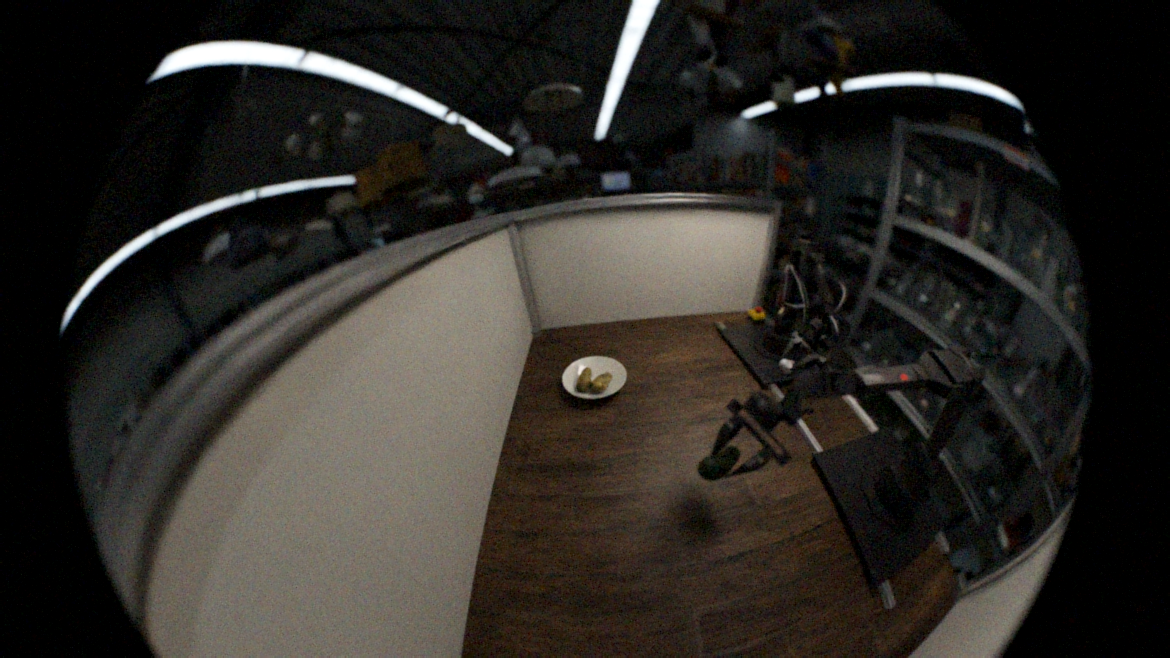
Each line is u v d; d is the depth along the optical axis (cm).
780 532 36.6
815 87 130.4
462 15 87.8
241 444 9.2
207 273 142.7
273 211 268.7
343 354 22.6
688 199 79.8
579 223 90.9
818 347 54.3
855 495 33.6
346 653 9.3
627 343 102.8
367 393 26.0
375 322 28.1
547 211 84.4
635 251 97.9
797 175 120.4
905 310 52.8
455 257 50.8
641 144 737.1
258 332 10.7
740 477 49.6
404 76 165.2
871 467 35.8
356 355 24.6
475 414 55.6
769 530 37.8
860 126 168.4
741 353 82.9
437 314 43.8
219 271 170.5
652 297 111.5
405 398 33.3
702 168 207.0
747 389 71.7
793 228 151.1
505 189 860.5
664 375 83.6
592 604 34.2
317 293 16.8
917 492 20.8
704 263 99.4
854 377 25.5
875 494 30.6
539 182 847.5
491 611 33.6
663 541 42.3
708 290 107.7
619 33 161.9
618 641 27.8
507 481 58.9
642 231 92.2
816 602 22.2
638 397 77.2
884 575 16.9
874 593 16.4
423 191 228.2
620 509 49.8
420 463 34.2
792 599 25.0
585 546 44.0
